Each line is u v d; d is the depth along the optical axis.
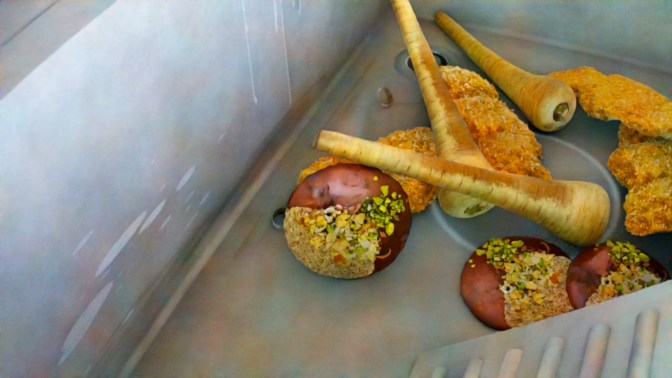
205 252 0.571
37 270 0.369
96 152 0.406
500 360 0.426
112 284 0.450
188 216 0.535
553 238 0.589
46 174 0.364
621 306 0.383
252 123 0.605
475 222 0.604
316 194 0.514
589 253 0.543
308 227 0.522
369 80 0.765
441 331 0.518
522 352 0.416
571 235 0.555
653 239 0.586
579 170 0.655
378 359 0.499
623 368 0.343
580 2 0.781
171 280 0.528
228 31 0.528
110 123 0.414
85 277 0.418
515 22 0.830
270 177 0.647
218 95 0.538
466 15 0.849
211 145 0.546
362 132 0.697
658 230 0.554
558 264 0.548
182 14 0.462
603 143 0.686
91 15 0.376
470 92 0.713
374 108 0.727
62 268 0.393
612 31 0.789
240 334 0.513
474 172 0.544
